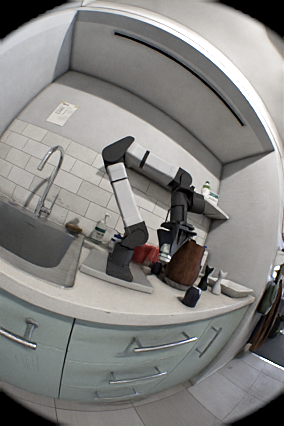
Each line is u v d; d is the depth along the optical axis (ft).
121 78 2.158
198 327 0.980
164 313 0.712
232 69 1.332
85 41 0.919
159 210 2.958
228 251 2.801
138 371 0.711
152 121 2.881
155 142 2.921
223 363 1.742
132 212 1.222
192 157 3.418
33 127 1.730
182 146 3.269
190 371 1.149
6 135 1.442
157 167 1.316
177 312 0.766
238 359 1.898
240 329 1.518
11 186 1.662
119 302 0.683
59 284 0.556
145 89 2.399
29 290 0.398
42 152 1.901
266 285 1.777
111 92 2.392
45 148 1.919
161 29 0.645
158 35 0.809
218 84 1.544
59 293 0.498
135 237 1.160
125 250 1.166
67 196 2.175
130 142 1.215
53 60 1.042
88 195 2.338
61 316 0.506
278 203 1.932
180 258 1.382
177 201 1.318
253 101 1.789
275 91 1.104
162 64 1.547
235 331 1.577
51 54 0.823
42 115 1.789
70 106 2.034
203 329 1.029
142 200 2.786
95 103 2.267
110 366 0.601
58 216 2.113
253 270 2.006
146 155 1.301
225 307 1.056
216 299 1.253
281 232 2.116
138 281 1.026
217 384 1.020
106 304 0.607
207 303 1.070
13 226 1.392
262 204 2.338
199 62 1.218
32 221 1.553
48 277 0.553
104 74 2.056
